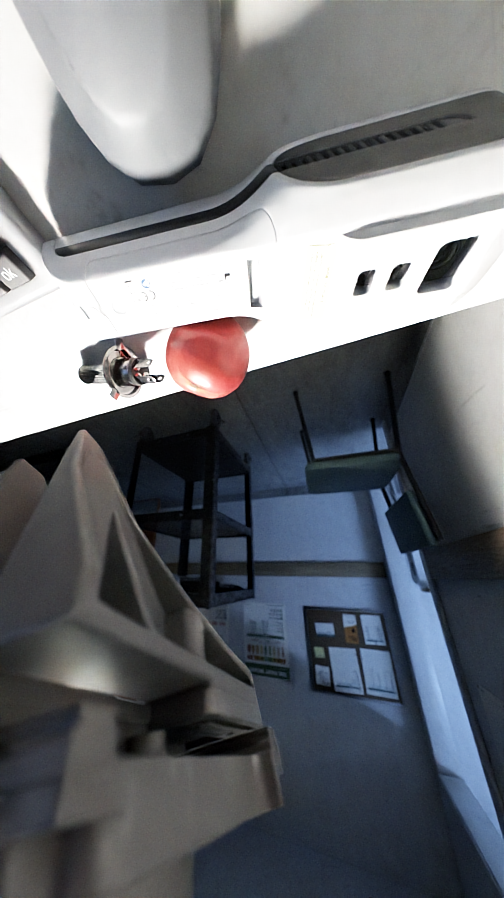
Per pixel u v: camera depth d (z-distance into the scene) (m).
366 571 2.240
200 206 0.116
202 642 0.084
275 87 0.099
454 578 0.957
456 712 1.748
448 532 0.991
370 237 0.095
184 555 1.895
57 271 0.122
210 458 1.320
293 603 2.377
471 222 0.092
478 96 0.092
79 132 0.109
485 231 0.094
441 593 1.144
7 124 0.108
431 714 1.683
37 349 0.216
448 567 0.991
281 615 2.374
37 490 0.103
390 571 2.063
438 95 0.100
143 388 0.260
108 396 0.272
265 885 1.543
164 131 0.090
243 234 0.107
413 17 0.086
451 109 0.092
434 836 1.589
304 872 1.614
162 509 3.387
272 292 0.123
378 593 2.164
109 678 0.053
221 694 0.069
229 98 0.101
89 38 0.072
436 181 0.085
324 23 0.087
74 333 0.201
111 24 0.070
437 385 0.904
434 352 0.890
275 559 2.591
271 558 2.610
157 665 0.053
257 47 0.091
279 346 0.210
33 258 0.142
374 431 1.534
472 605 0.897
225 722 0.078
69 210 0.133
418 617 1.892
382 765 1.783
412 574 2.023
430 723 1.670
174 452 1.625
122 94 0.081
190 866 0.050
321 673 2.090
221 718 0.067
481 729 0.970
